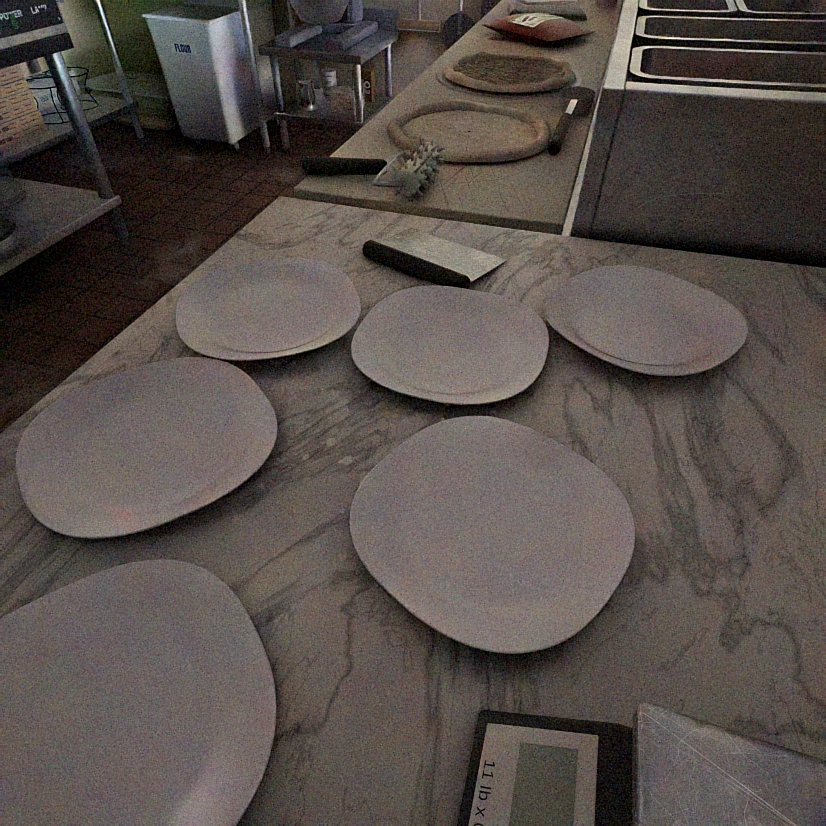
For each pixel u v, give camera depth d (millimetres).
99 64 3976
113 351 586
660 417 521
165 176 3260
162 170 3322
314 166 908
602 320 624
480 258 725
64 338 2145
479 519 431
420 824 300
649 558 414
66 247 2648
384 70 3602
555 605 374
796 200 697
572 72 1316
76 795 306
